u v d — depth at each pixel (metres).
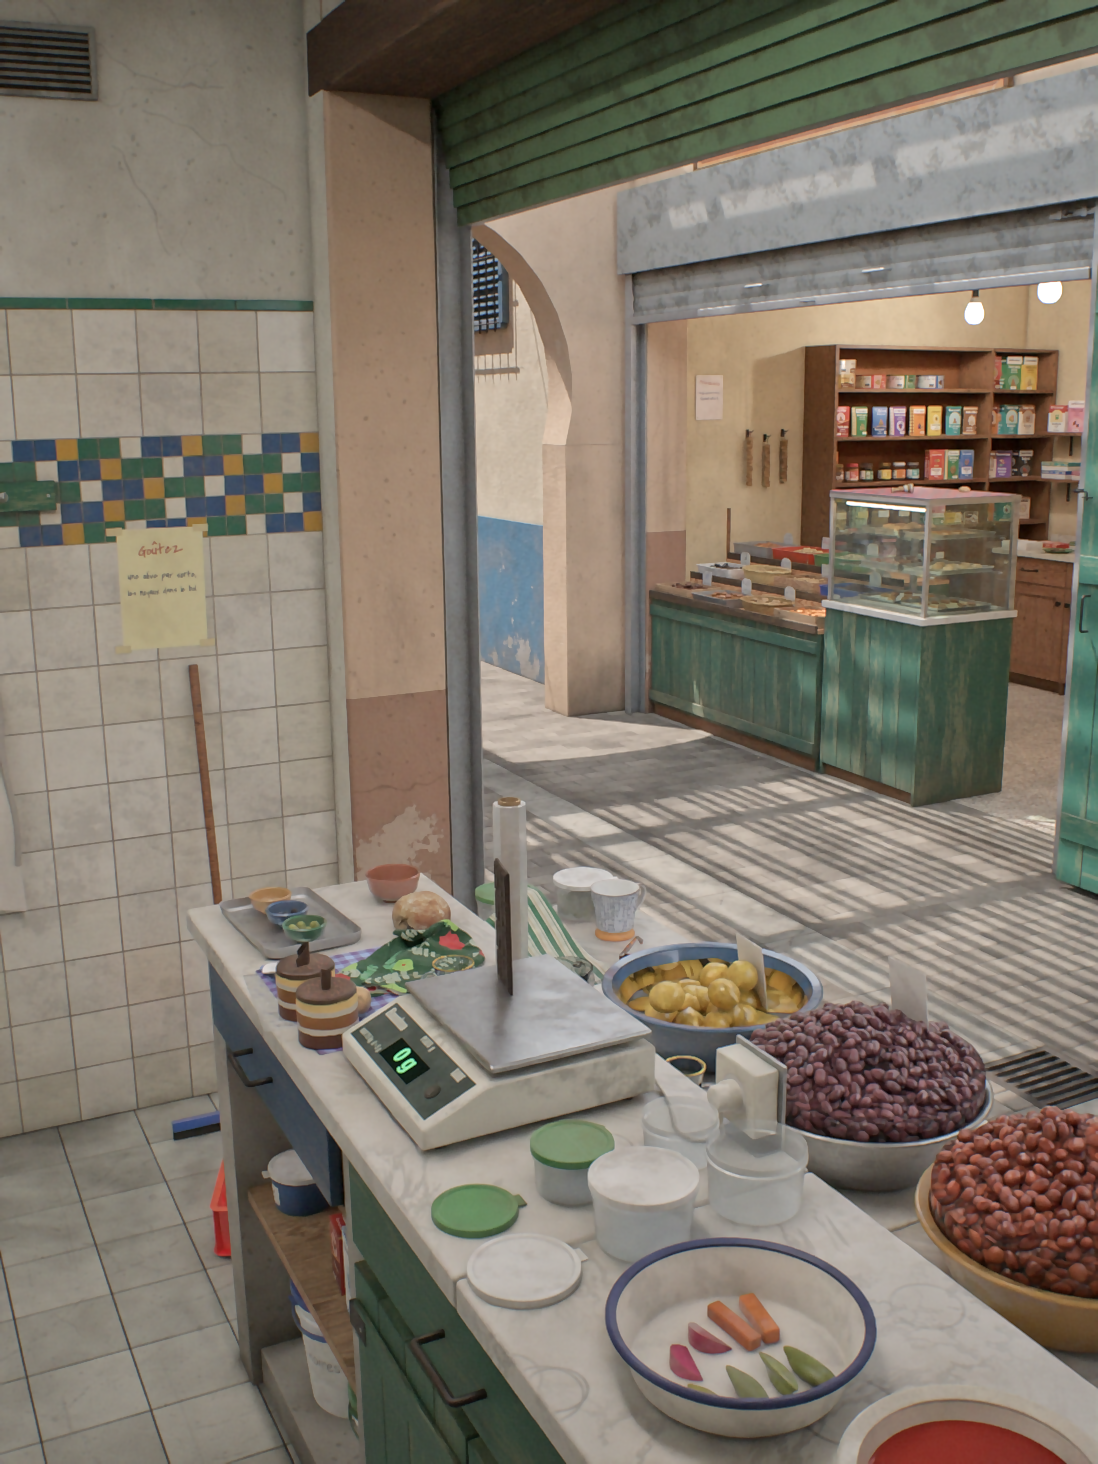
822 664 6.902
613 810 6.398
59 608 3.346
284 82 3.338
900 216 5.724
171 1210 3.212
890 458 9.014
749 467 8.496
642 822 6.205
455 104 3.303
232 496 3.480
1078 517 5.141
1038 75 5.167
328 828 3.774
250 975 2.192
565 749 7.534
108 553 3.371
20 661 3.327
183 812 3.583
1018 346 9.337
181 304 3.327
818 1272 1.338
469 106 3.236
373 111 3.302
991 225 5.380
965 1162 1.574
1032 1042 4.023
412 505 3.547
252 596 3.554
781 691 7.172
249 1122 2.508
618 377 8.026
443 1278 1.447
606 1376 1.269
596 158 2.819
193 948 3.667
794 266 6.509
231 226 3.352
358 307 3.382
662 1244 1.474
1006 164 5.175
